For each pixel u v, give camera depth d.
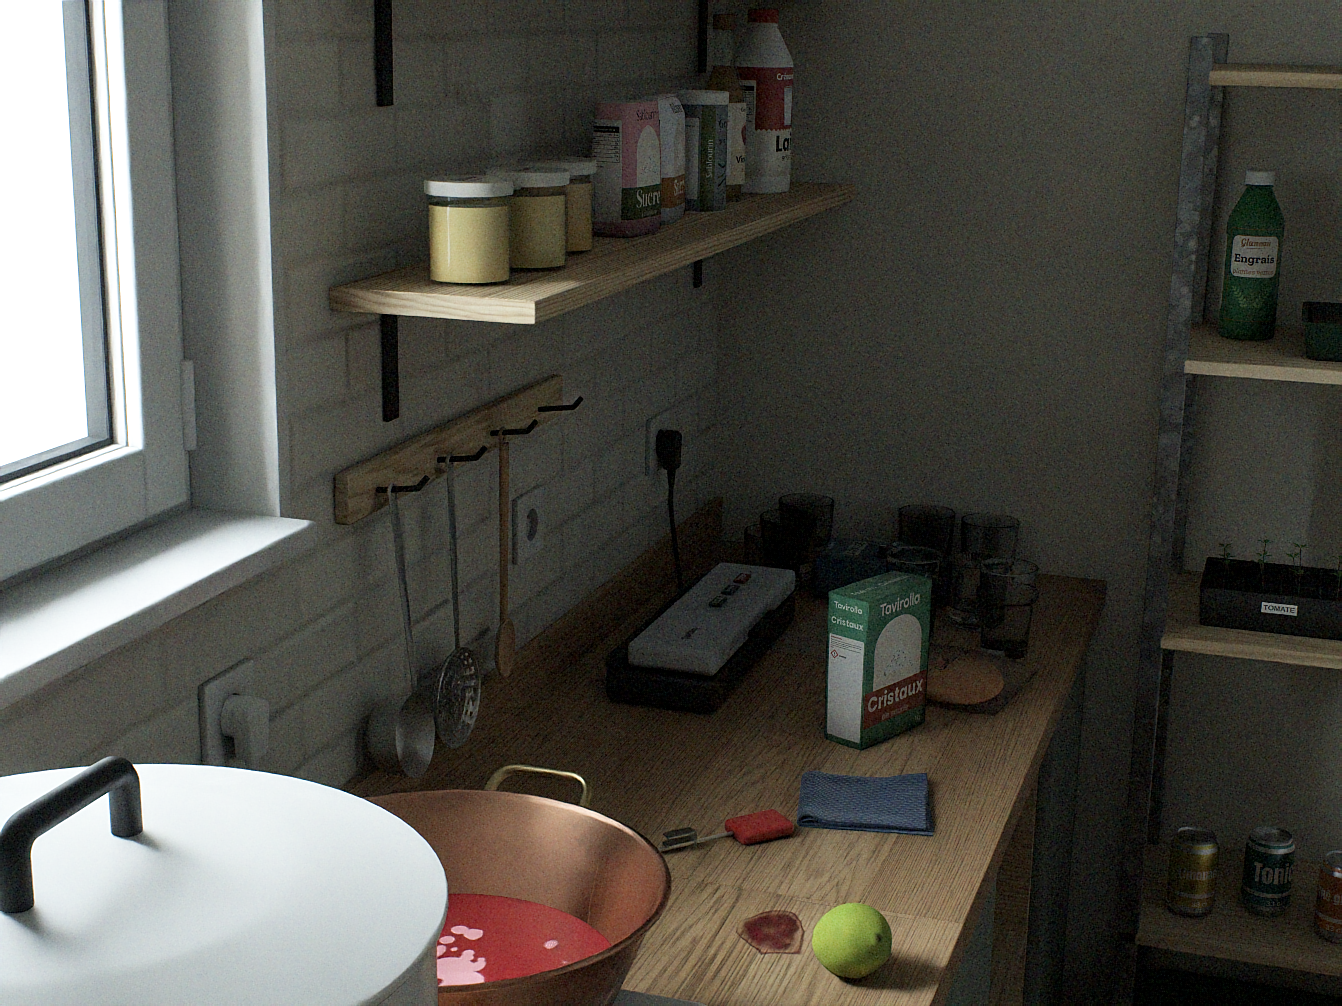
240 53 1.691
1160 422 2.529
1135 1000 3.058
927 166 2.885
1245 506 2.856
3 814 1.019
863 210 2.931
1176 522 2.862
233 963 0.879
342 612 1.926
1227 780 2.961
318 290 1.817
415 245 2.002
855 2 2.862
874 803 2.101
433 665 2.146
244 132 1.708
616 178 2.211
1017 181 2.849
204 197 1.736
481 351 2.187
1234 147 2.743
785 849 1.997
